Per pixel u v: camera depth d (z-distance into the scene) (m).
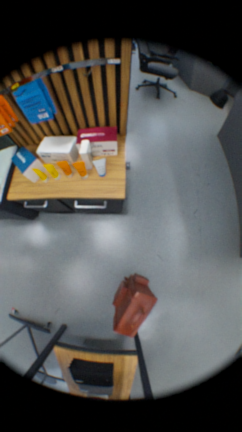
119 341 0.895
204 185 1.124
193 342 0.861
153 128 1.231
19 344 0.827
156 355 0.850
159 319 0.932
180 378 0.726
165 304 0.957
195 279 0.987
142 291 0.660
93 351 0.622
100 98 0.420
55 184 0.637
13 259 1.013
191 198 1.101
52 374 0.747
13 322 0.889
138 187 1.115
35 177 0.619
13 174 0.655
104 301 0.967
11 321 0.889
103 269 1.010
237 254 1.011
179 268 1.006
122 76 0.303
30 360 0.779
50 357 0.822
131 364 0.578
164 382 0.727
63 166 0.548
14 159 0.544
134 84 1.430
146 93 1.374
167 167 1.149
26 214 0.869
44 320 0.920
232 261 1.001
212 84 1.113
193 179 1.132
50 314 0.935
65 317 0.935
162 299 0.965
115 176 0.640
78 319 0.934
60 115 0.496
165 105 1.322
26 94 0.215
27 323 0.790
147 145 1.188
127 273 1.005
